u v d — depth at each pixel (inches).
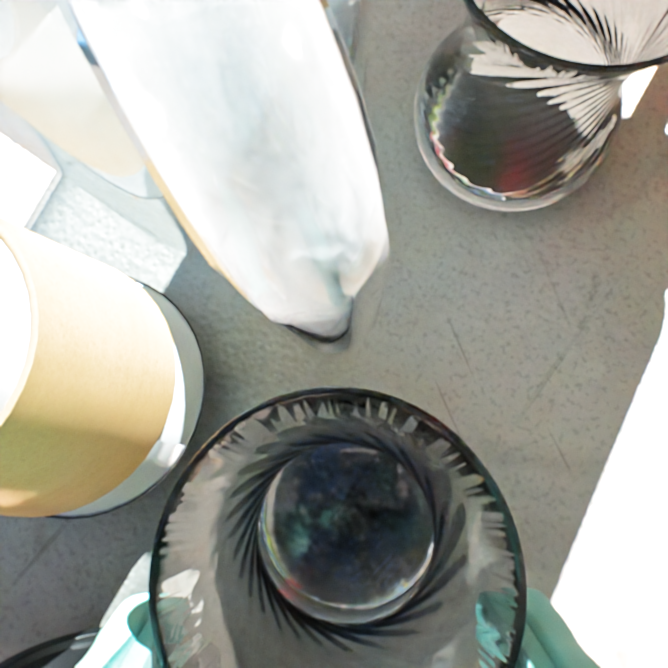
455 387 7.44
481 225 7.72
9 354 3.91
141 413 5.60
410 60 8.10
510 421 7.35
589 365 7.40
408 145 7.93
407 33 8.16
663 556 7.05
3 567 7.39
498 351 7.48
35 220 8.02
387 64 8.11
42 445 4.48
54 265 4.59
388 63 8.11
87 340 4.67
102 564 7.33
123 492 6.46
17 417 4.07
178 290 7.79
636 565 7.05
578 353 7.43
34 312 4.11
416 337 7.55
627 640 6.94
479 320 7.55
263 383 7.56
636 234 7.61
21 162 8.14
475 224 7.73
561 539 7.13
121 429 5.37
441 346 7.52
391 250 7.73
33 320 4.09
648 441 7.24
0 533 7.45
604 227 7.65
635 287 7.52
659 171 7.72
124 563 7.32
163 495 7.42
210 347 7.66
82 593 7.30
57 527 7.42
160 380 5.87
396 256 7.72
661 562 7.05
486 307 7.57
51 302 4.30
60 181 8.08
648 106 7.85
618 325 7.46
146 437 5.86
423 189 7.83
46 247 4.75
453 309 7.58
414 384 7.47
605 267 7.57
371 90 8.06
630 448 7.24
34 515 5.82
